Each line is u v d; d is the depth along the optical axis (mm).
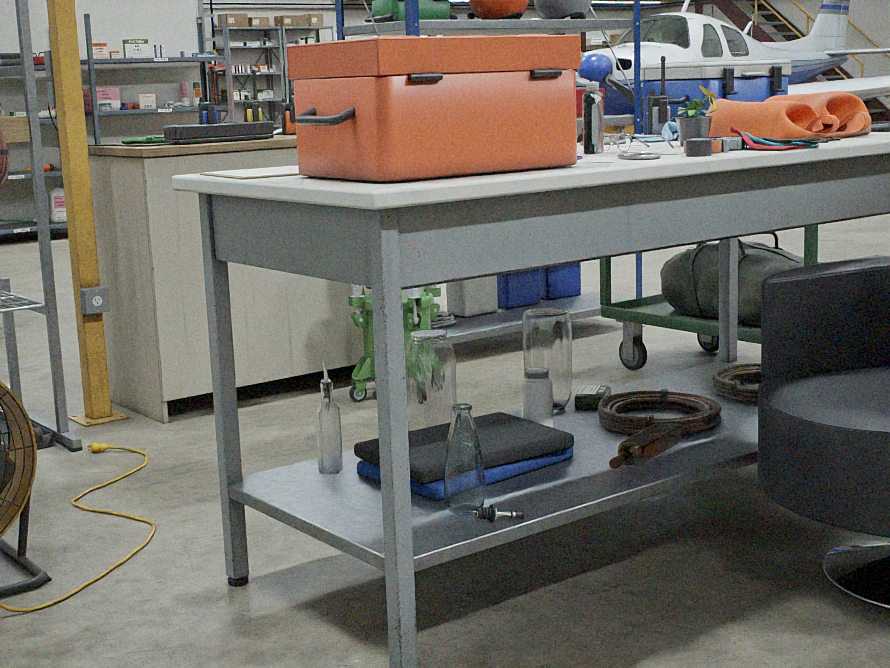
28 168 10010
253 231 2598
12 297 4167
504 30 5154
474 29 4934
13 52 9964
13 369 4385
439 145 2336
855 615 2614
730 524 3164
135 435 4191
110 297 4520
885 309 2909
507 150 2428
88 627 2697
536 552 3027
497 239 2398
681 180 2684
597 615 2661
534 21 5070
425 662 2476
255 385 4831
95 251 4305
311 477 2869
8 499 3050
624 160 2682
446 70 2323
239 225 2640
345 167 2378
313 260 2431
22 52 3865
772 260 4469
